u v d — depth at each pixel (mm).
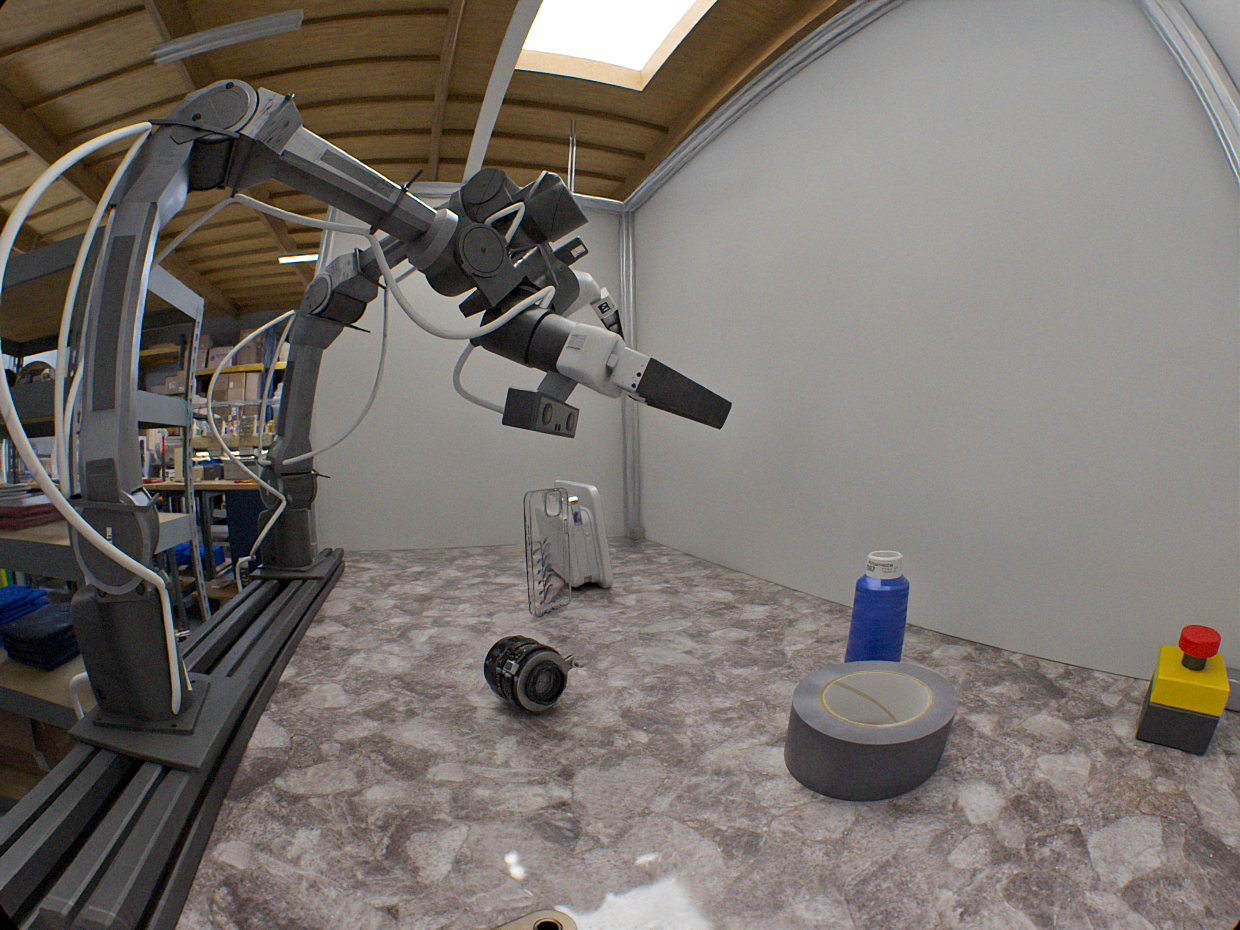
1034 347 323
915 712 254
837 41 450
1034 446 332
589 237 1146
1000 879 92
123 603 136
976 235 364
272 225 4510
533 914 118
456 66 2919
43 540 322
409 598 637
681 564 877
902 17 331
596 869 173
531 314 395
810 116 558
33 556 291
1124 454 230
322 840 150
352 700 324
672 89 3537
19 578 476
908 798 190
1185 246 127
